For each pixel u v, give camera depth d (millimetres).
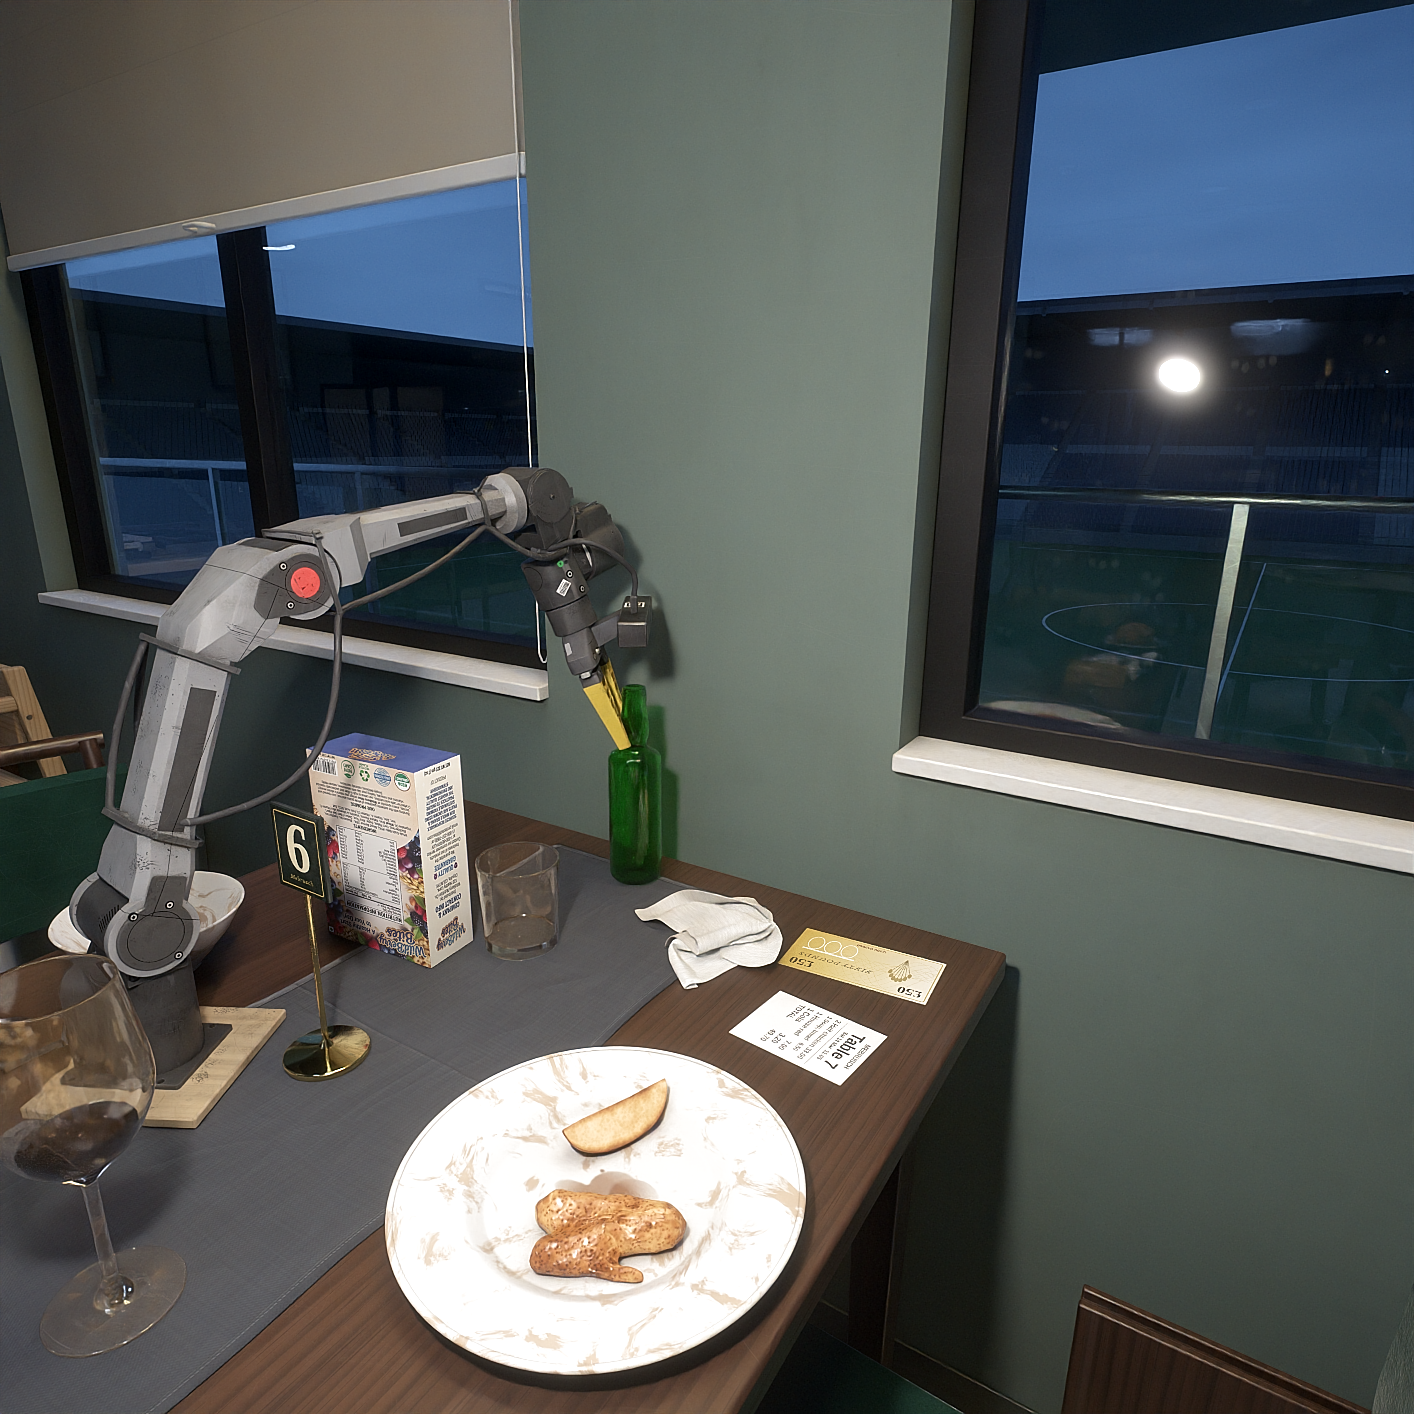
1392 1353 542
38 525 1926
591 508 963
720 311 987
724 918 935
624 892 1036
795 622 1029
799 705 1052
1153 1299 995
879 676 991
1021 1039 1004
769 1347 518
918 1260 1152
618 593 1151
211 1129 676
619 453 1100
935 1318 1159
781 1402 765
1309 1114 865
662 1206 574
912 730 1029
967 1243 1106
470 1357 510
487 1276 539
